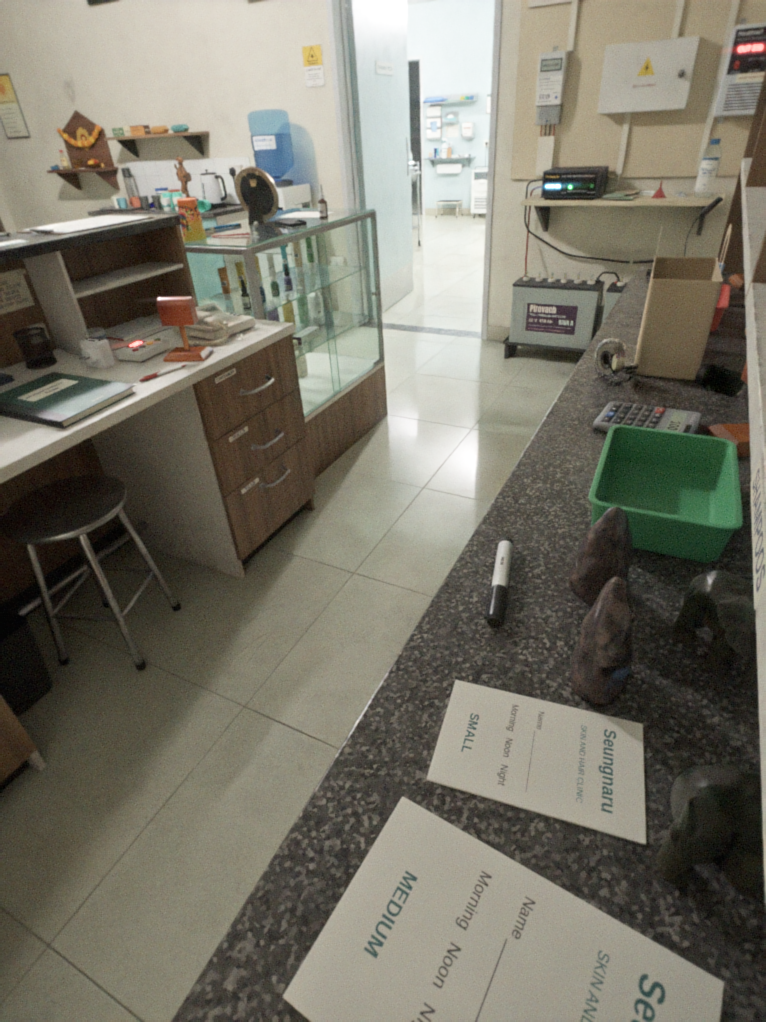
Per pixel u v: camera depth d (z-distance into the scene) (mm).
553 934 354
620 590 449
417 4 8053
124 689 1600
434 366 3591
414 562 1998
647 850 393
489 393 3193
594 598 565
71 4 4077
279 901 379
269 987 341
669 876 374
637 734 464
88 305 1828
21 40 4424
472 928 359
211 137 4125
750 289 480
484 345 3874
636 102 2860
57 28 4228
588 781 434
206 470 1739
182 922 1118
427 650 553
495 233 3587
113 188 4774
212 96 3959
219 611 1843
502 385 3279
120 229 1677
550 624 572
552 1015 322
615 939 350
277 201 2269
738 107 2677
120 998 1024
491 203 3499
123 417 1360
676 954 344
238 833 1255
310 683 1585
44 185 5109
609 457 771
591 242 3370
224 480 1749
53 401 1356
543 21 2927
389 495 2368
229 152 4123
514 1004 327
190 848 1234
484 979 337
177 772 1383
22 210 5404
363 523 2210
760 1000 325
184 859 1216
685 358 1050
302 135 3817
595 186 2951
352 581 1932
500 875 383
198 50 3835
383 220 4363
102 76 4268
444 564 1981
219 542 1914
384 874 387
